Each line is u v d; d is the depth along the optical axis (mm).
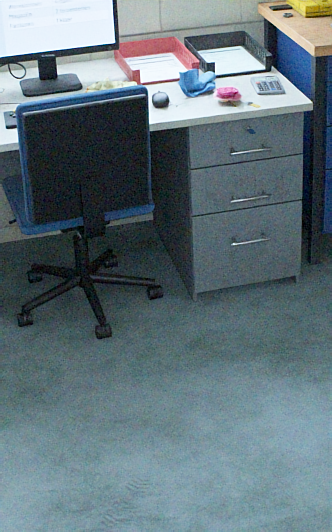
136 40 3902
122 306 3659
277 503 2704
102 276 3643
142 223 4243
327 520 2632
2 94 3578
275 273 3683
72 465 2882
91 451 2937
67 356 3385
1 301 3721
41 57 3574
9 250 4075
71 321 3581
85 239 3570
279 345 3394
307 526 2617
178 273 3857
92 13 3550
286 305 3619
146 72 3706
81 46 3593
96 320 3581
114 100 3085
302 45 3533
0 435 3015
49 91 3548
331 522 2625
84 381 3254
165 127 3278
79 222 3318
